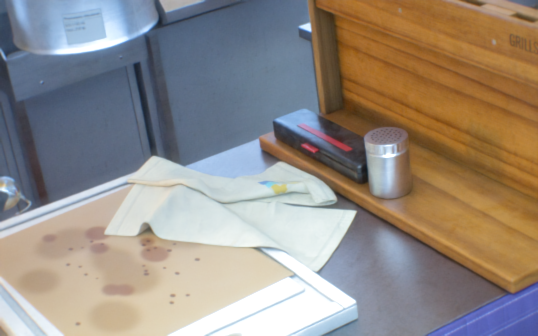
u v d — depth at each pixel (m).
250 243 1.741
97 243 1.807
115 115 3.468
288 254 1.765
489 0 1.709
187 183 1.915
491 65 1.690
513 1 2.554
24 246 1.828
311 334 1.550
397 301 1.614
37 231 1.868
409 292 1.631
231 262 1.706
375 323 1.573
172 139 3.566
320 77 2.116
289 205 1.900
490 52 1.681
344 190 1.895
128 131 3.511
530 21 1.635
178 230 1.809
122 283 1.690
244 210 1.903
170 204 1.861
